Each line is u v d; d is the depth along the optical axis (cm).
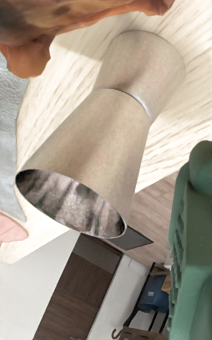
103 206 13.8
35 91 16.6
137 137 11.0
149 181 21.9
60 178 13.3
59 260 93.7
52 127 19.8
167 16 9.6
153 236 256.0
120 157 10.4
